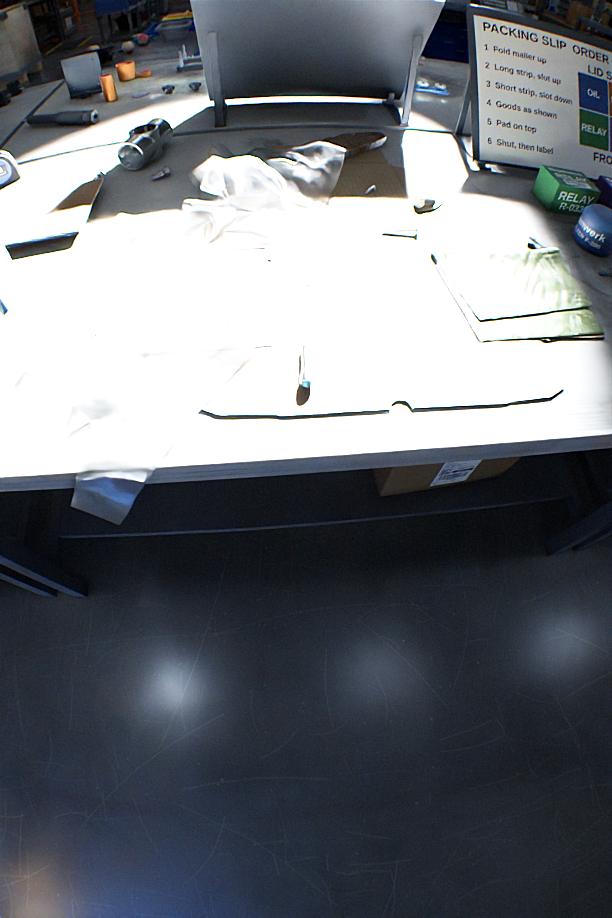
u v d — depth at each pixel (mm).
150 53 1995
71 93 953
